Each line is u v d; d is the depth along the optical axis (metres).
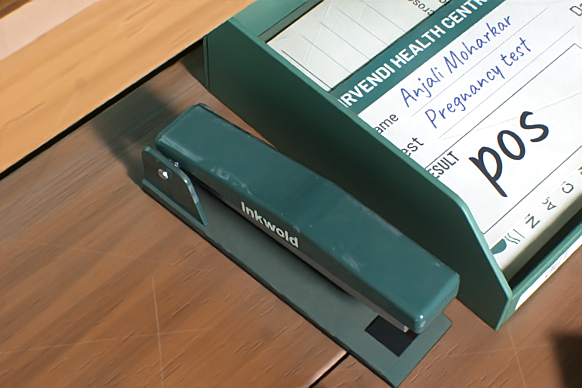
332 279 0.399
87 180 0.445
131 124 0.461
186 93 0.472
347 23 0.478
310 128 0.425
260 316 0.413
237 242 0.424
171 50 0.162
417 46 0.470
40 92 0.145
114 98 0.497
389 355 0.401
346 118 0.400
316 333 0.410
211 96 0.472
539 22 0.481
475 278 0.401
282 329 0.411
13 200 0.438
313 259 0.387
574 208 0.428
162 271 0.423
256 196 0.390
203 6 0.160
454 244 0.397
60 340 0.405
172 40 0.160
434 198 0.388
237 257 0.420
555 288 0.425
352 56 0.467
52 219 0.434
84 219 0.434
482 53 0.470
